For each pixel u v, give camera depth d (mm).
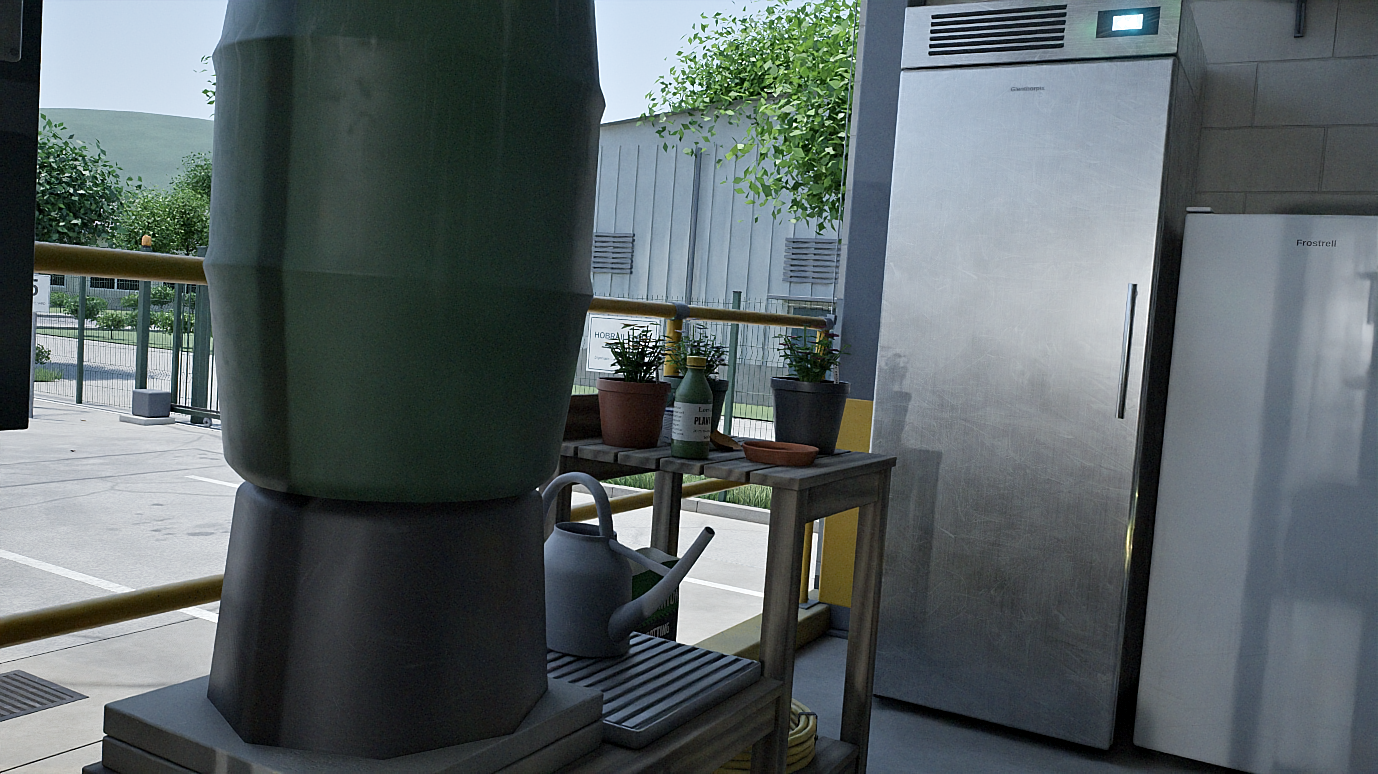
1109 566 2796
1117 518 2784
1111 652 2798
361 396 1228
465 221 1230
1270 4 3323
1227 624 2744
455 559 1319
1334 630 2629
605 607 1837
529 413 1338
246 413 1277
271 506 1300
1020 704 2914
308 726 1276
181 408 13465
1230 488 2735
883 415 3089
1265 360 2691
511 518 1367
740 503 9859
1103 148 2784
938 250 3001
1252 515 2712
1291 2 3295
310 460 1246
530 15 1266
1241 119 3368
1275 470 2685
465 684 1329
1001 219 2915
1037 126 2864
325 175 1199
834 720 3002
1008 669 2928
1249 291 2706
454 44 1203
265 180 1222
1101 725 2813
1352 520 2606
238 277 1246
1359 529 2600
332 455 1241
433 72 1202
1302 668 2664
